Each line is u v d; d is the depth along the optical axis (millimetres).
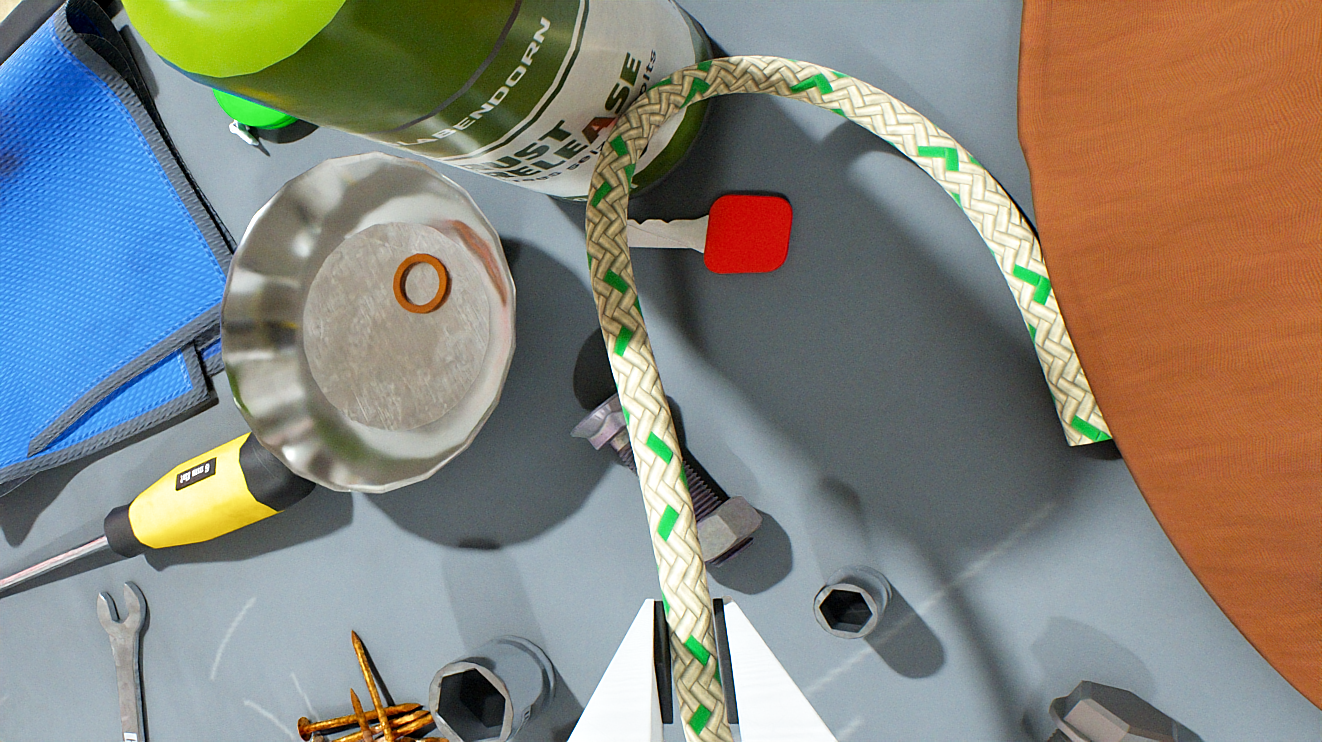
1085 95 282
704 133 339
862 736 326
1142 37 279
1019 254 291
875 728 325
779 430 333
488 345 360
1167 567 288
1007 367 302
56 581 505
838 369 323
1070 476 296
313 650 430
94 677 496
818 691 332
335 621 423
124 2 206
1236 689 285
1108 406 283
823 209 323
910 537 316
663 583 233
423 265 372
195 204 440
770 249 329
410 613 405
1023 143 286
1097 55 282
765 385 334
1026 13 287
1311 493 260
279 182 424
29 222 486
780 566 335
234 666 452
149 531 440
